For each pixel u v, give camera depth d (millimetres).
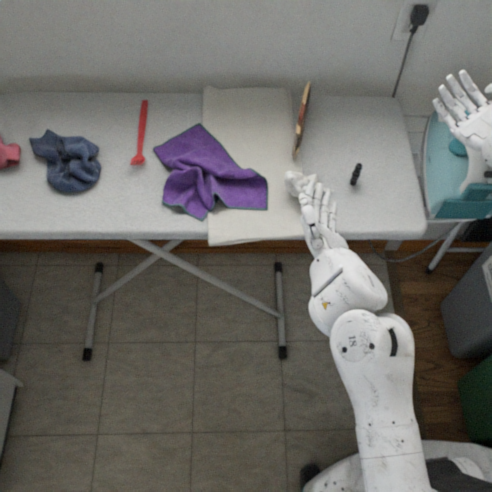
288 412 1648
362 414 635
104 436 1587
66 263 1869
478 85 1200
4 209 943
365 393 632
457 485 992
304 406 1660
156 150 1015
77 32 1041
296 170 1015
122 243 1831
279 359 1732
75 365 1690
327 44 1083
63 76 1144
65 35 1047
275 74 1154
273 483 1545
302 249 1899
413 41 1082
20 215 938
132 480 1530
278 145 1045
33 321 1756
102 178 987
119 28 1035
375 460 610
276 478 1552
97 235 935
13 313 1711
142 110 1071
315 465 1447
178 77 1155
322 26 1043
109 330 1754
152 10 1000
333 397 1678
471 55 1119
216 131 1055
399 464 598
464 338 1647
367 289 673
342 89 1201
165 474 1543
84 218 941
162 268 1878
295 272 1895
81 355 1707
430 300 1866
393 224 967
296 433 1618
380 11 1014
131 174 995
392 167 1033
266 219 956
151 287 1839
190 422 1619
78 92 1095
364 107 1111
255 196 978
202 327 1774
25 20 1013
